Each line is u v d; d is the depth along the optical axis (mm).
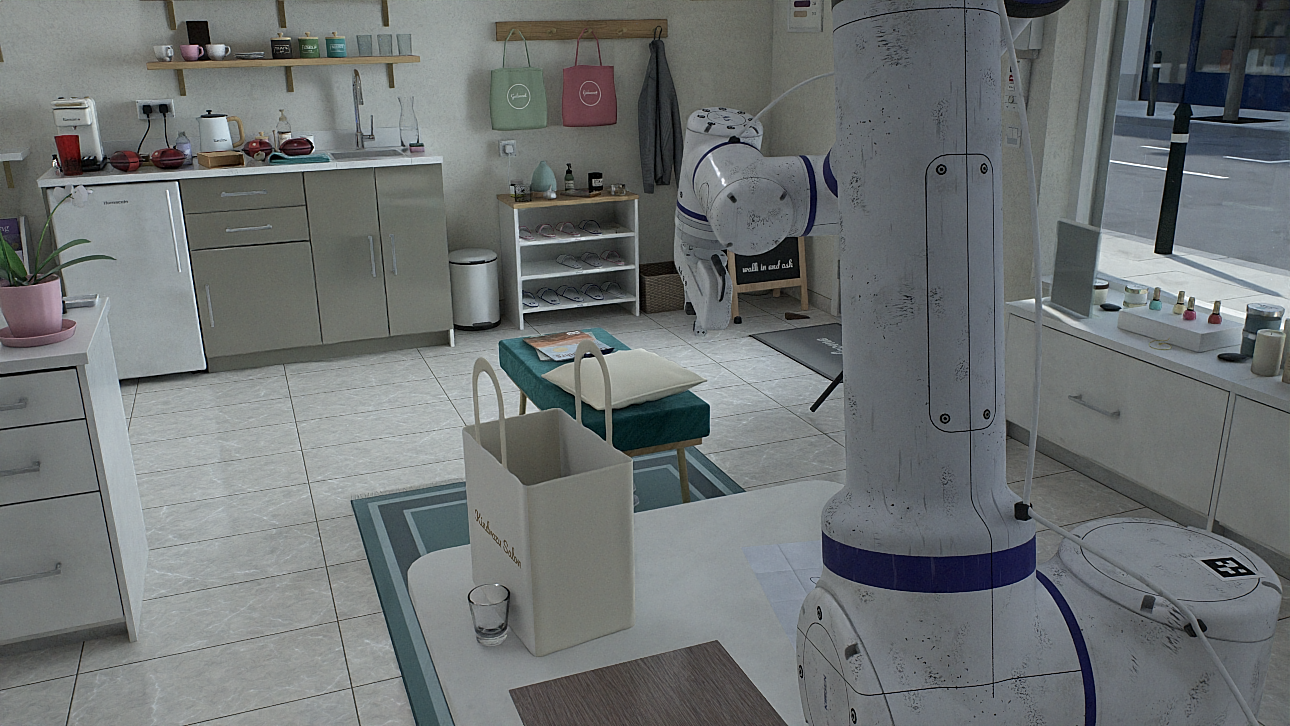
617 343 3456
